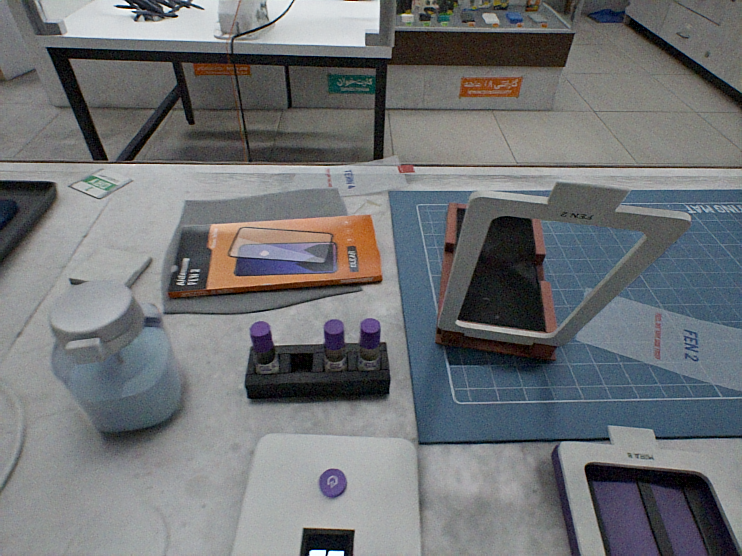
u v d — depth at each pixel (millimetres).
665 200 530
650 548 270
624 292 422
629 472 301
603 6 4297
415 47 2535
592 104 2882
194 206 506
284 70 2600
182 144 2414
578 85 3094
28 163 562
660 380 354
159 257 446
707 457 294
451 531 277
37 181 506
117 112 2661
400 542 253
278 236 457
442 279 423
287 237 456
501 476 302
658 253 222
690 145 2524
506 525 281
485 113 2759
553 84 2705
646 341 381
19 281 419
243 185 539
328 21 1598
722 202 529
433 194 529
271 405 335
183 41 1428
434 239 470
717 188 556
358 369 354
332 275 420
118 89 2632
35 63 2532
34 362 357
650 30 3734
